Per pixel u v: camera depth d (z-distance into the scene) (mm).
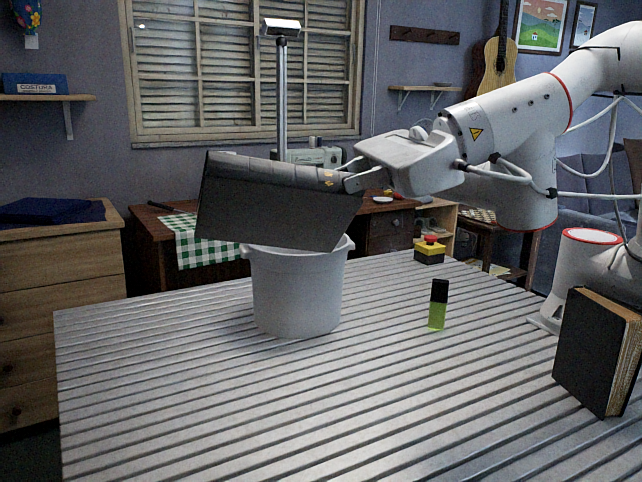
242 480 662
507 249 3206
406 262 1511
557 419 815
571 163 3230
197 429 757
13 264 1595
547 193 603
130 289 2254
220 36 2229
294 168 557
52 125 1915
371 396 860
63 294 1700
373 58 2566
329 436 749
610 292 986
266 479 666
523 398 865
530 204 618
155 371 905
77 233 1667
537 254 2944
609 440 755
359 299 1231
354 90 2608
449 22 2750
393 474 679
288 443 732
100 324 1074
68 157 1974
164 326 1079
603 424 791
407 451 722
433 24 2699
